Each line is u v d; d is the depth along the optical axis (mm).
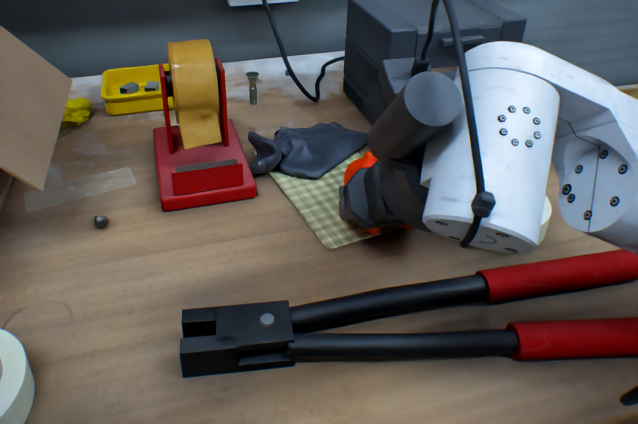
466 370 443
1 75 568
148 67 897
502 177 303
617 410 414
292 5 994
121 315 492
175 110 651
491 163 307
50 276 533
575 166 382
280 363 442
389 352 437
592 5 1169
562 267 506
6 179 650
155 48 965
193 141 644
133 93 810
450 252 564
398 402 419
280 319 451
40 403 418
